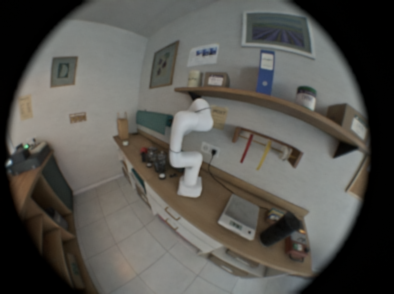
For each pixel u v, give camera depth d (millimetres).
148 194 757
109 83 898
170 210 560
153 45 852
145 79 1123
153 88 1048
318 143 254
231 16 265
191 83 528
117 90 1041
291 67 242
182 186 534
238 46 383
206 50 526
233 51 421
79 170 913
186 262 599
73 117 673
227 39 397
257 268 277
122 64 886
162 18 486
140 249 641
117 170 1518
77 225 520
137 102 1389
